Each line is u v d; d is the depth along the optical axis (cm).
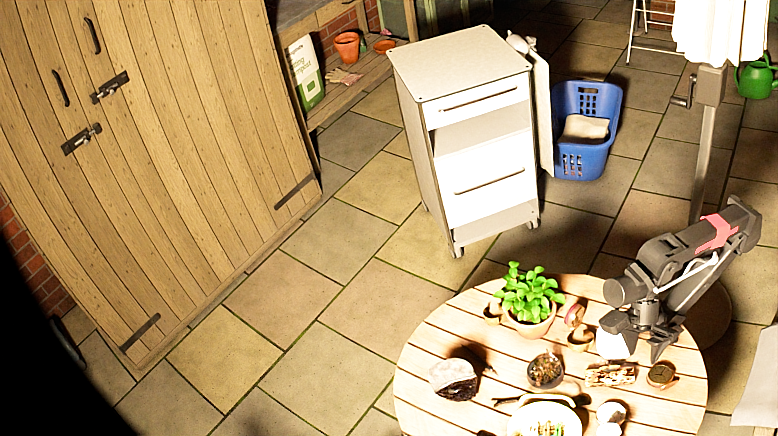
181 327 162.1
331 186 266.2
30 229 99.5
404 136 309.2
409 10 343.3
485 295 129.8
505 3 465.3
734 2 130.4
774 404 113.4
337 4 280.7
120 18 146.3
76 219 121.7
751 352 172.5
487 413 96.2
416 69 206.9
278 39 243.2
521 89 210.2
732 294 201.3
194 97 181.6
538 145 244.3
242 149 207.3
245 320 177.6
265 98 219.3
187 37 177.1
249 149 210.7
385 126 317.7
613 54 392.6
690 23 136.0
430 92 192.4
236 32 201.3
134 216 149.0
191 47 179.3
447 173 205.4
